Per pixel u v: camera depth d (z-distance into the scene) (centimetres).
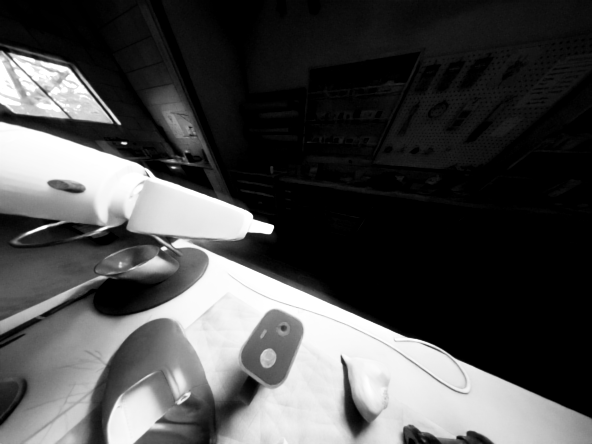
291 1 93.8
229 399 17.9
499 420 17.2
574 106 73.2
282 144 168.0
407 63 89.8
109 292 28.8
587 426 17.0
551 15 66.8
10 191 7.9
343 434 16.0
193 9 89.9
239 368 20.4
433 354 22.5
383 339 24.1
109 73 180.2
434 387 19.4
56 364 20.1
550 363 75.9
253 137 173.4
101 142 183.1
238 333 24.1
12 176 7.7
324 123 124.5
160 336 21.4
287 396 18.3
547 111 82.8
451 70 84.9
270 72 124.7
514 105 85.8
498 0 69.0
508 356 77.9
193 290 30.8
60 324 24.4
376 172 145.4
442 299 106.1
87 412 16.7
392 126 114.9
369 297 106.0
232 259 135.9
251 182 159.3
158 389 18.0
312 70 102.4
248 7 103.3
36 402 17.2
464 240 110.2
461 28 77.4
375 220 160.5
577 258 86.3
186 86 101.3
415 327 89.2
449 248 121.0
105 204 10.5
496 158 106.1
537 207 81.4
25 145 8.0
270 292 31.0
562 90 76.7
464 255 125.3
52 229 79.3
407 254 146.9
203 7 93.2
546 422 17.2
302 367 20.7
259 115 155.0
